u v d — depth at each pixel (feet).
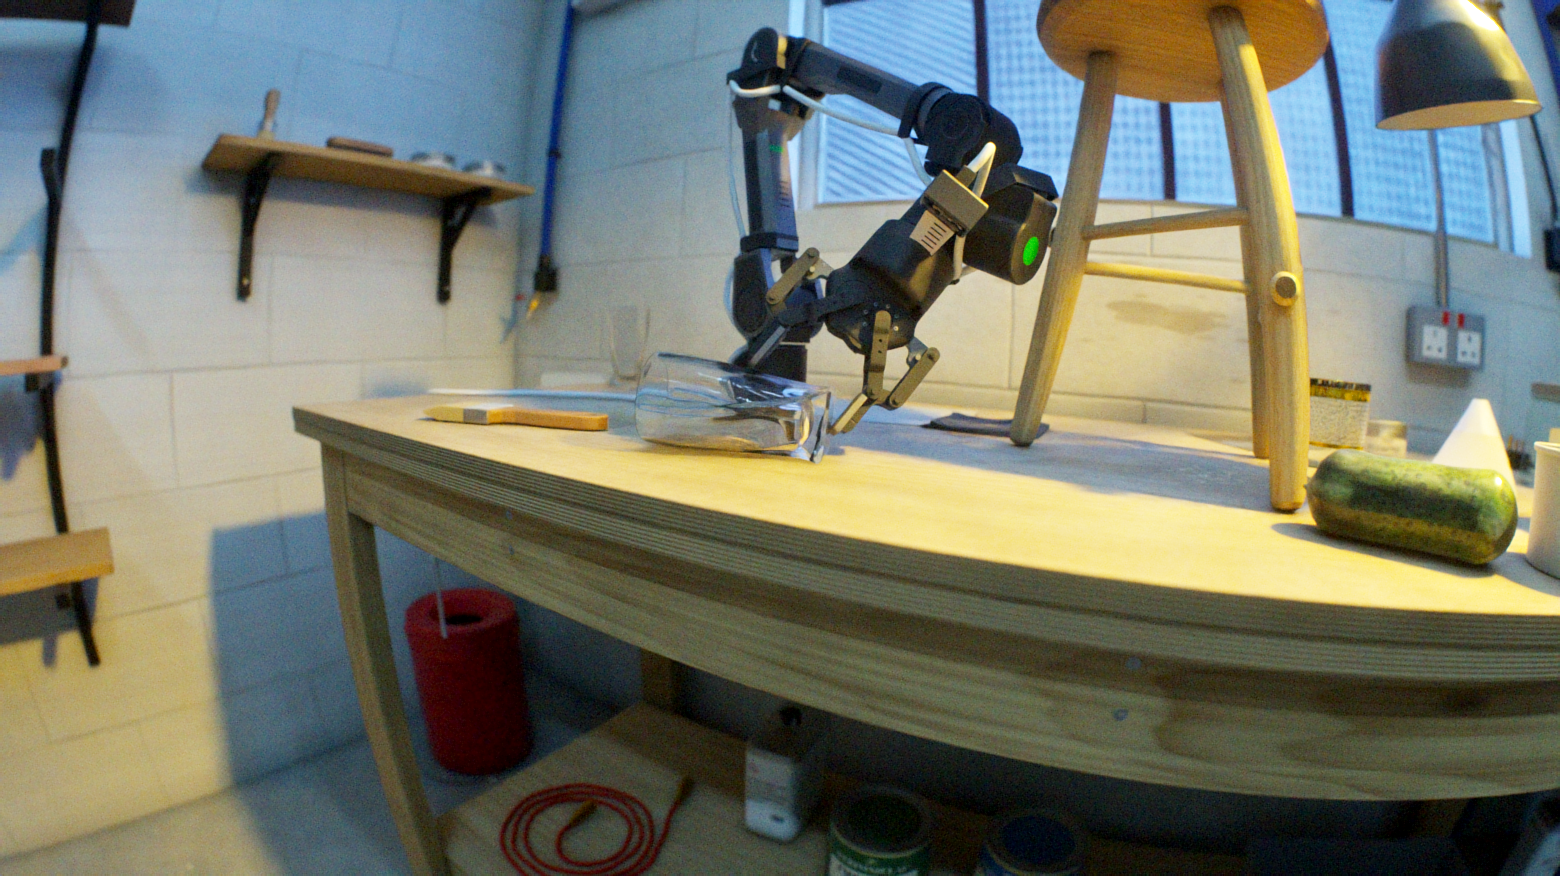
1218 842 2.703
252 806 2.724
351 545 2.181
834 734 3.948
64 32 1.416
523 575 1.568
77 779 1.718
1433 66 0.833
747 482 1.326
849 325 1.617
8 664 1.448
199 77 2.406
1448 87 0.810
